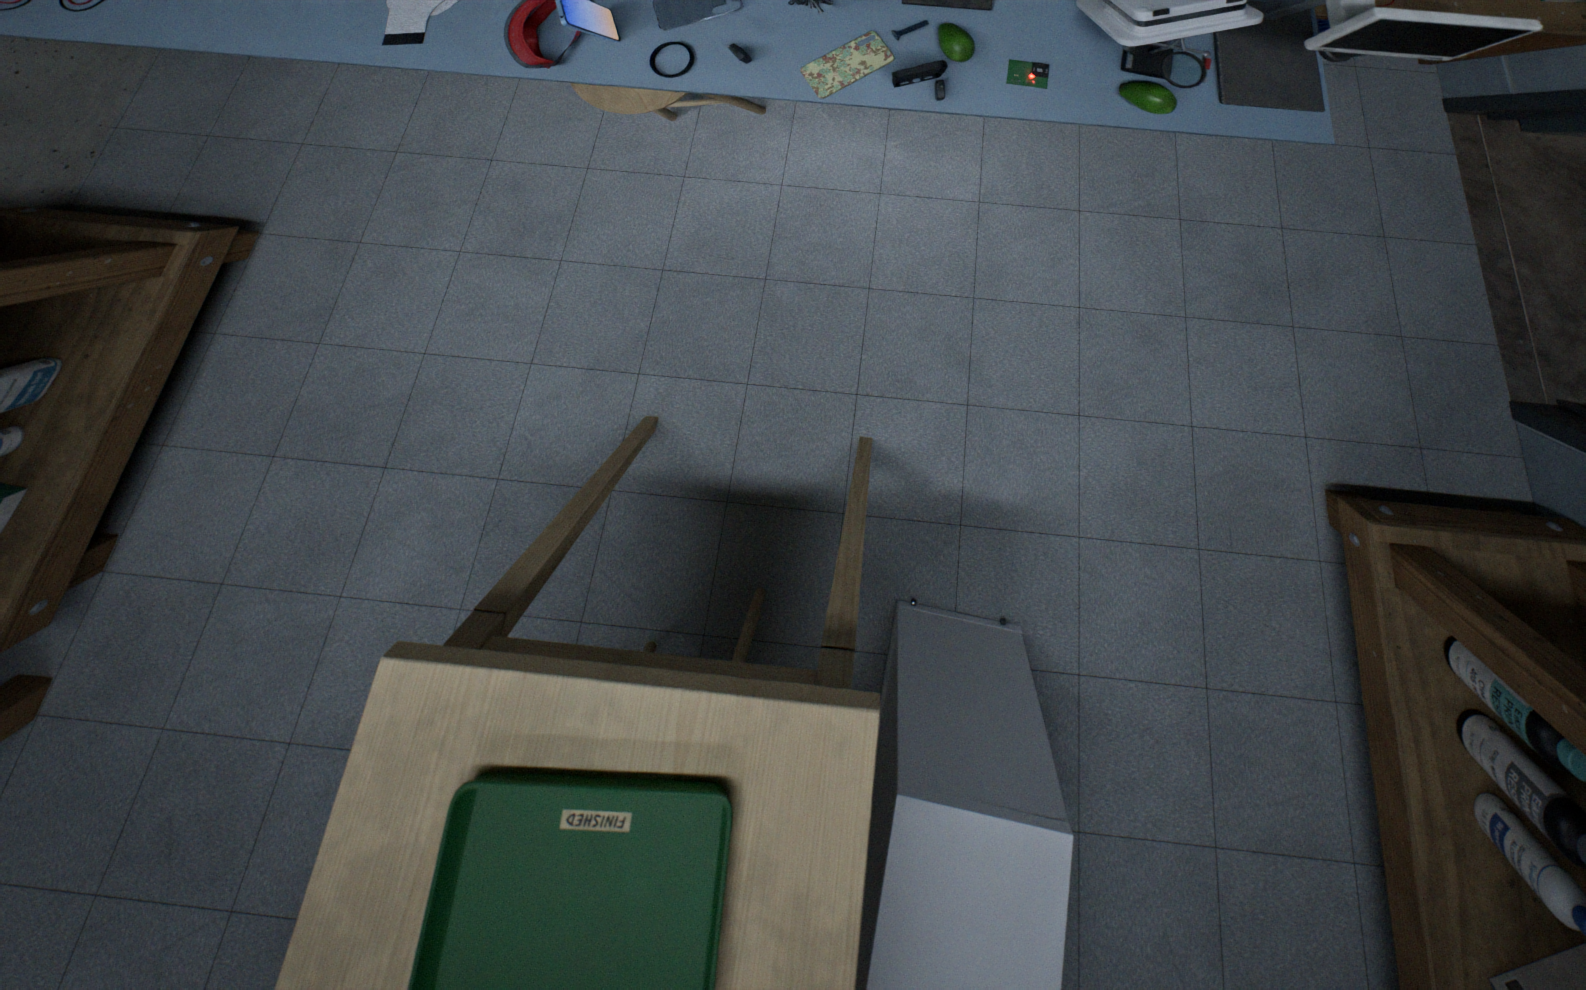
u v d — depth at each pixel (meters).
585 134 1.709
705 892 0.677
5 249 1.417
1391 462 1.436
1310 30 0.935
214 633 1.315
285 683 1.286
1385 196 1.657
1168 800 1.227
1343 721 1.271
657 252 1.597
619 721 0.729
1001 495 1.410
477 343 1.519
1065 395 1.483
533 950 0.660
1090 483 1.419
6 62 1.497
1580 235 1.625
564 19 0.788
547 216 1.629
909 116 1.731
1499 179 1.677
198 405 1.468
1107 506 1.403
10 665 1.294
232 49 0.933
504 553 1.367
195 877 1.182
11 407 1.263
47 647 1.305
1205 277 1.581
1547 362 1.515
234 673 1.291
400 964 0.658
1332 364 1.510
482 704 0.734
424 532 1.380
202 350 1.510
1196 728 1.266
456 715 0.730
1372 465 1.434
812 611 1.332
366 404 1.470
